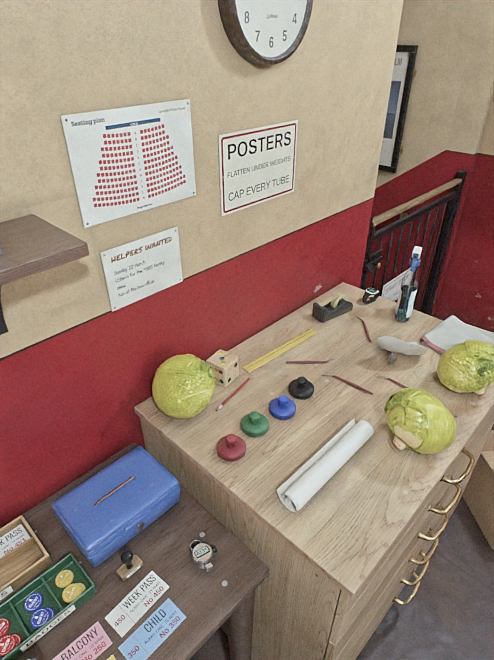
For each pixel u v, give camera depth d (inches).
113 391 44.70
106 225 36.86
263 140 45.89
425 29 87.32
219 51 38.02
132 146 35.59
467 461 56.05
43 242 27.67
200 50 36.68
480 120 87.22
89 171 33.85
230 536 40.30
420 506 38.14
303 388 48.54
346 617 36.32
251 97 42.60
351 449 40.77
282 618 43.92
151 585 36.67
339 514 36.84
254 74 41.75
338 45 48.50
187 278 45.97
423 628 60.44
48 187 32.23
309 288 64.29
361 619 43.43
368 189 65.36
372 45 52.78
